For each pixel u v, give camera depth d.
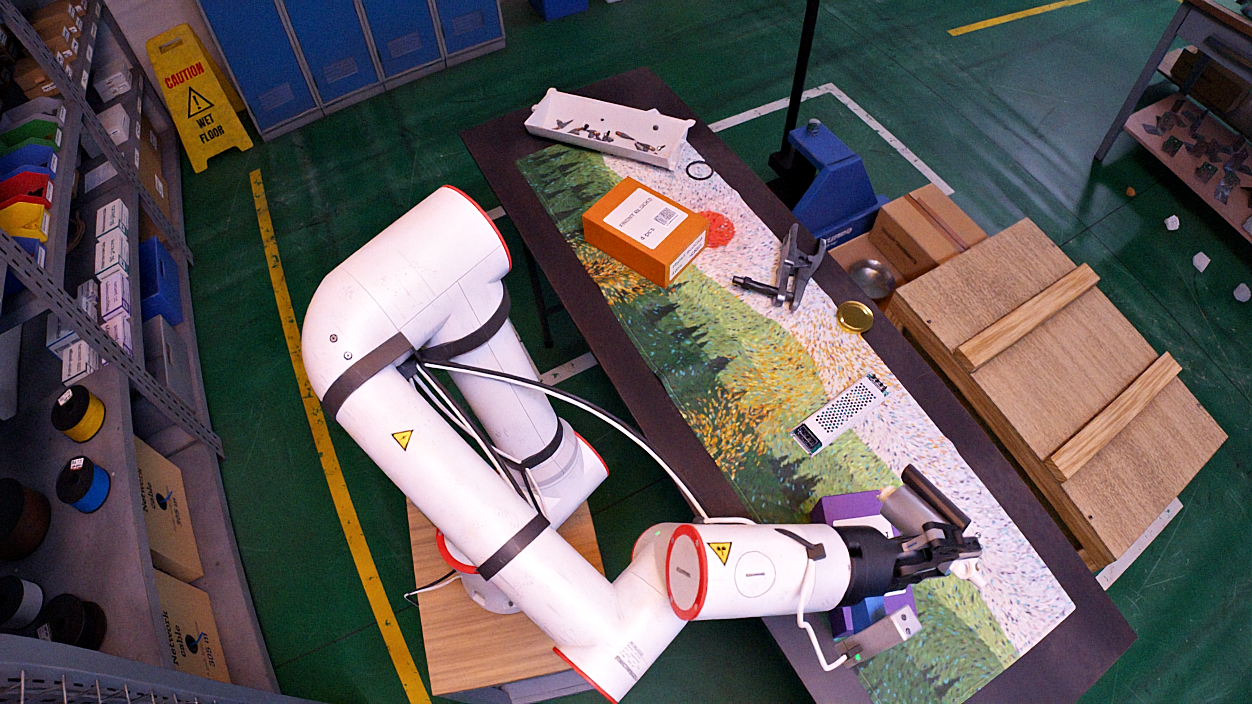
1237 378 1.930
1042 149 2.565
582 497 0.960
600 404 1.956
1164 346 2.014
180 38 2.445
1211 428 1.274
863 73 2.824
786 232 1.297
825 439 1.034
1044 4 3.303
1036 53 2.989
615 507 1.786
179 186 2.448
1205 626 1.491
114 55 2.312
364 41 2.562
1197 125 2.313
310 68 2.519
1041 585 0.907
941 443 1.043
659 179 1.381
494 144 1.457
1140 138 2.340
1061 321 1.448
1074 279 1.479
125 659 0.632
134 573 1.120
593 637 0.563
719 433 1.068
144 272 2.105
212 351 2.083
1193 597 1.540
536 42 2.983
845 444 1.052
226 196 2.501
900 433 1.059
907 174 2.462
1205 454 1.240
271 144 2.666
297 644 1.573
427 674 1.545
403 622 1.617
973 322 1.451
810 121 1.876
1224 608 1.512
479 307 0.676
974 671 0.846
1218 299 2.125
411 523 1.102
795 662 0.873
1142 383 1.315
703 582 0.495
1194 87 2.605
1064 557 0.928
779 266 1.218
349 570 1.690
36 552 1.131
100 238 1.692
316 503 1.794
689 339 1.166
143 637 1.051
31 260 1.125
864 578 0.544
